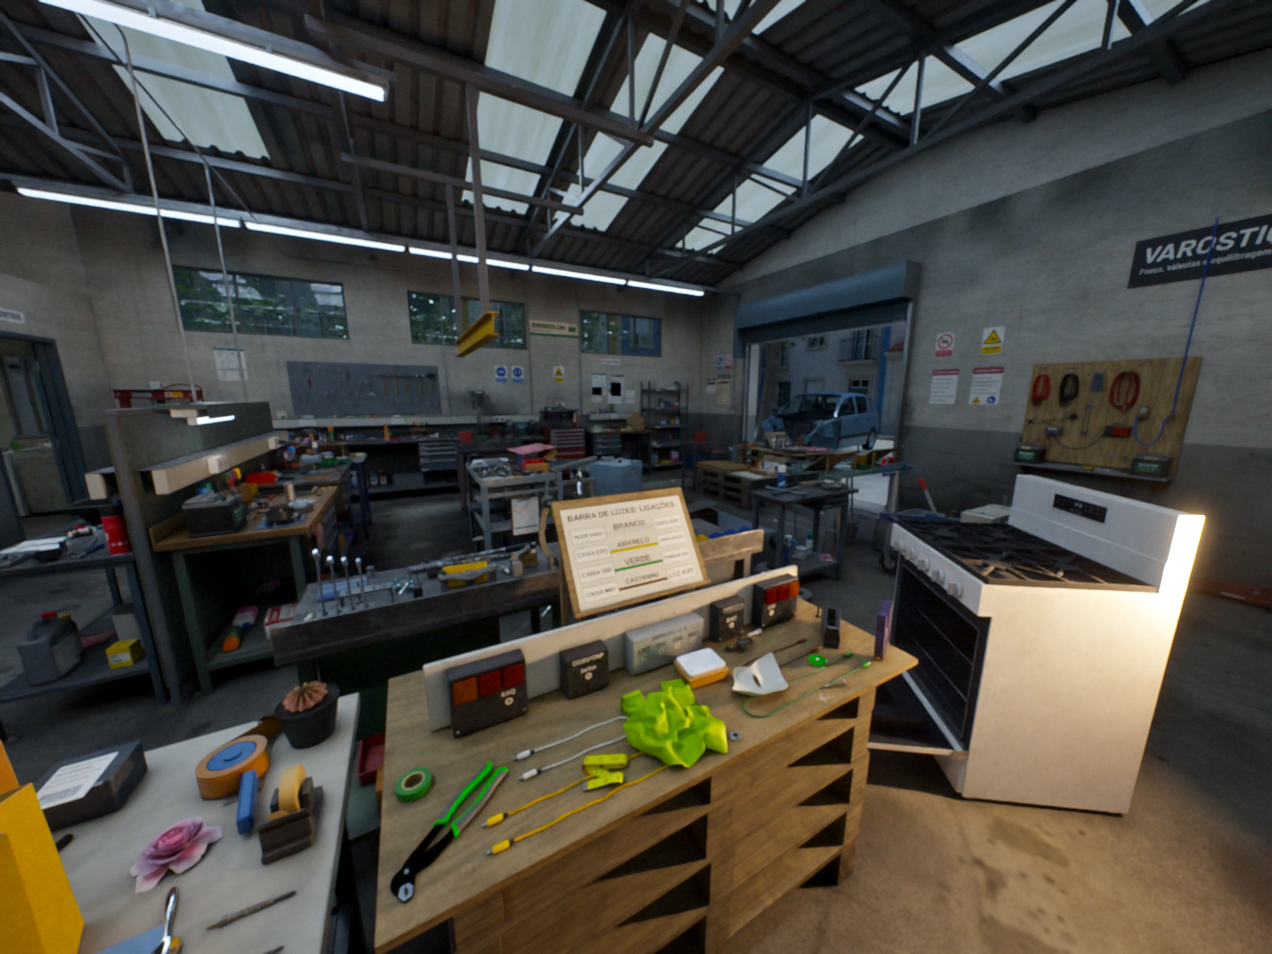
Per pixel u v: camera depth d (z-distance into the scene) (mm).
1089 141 4011
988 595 1535
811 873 1302
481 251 2812
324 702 993
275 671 2465
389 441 6193
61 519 5376
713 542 1874
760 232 7067
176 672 2160
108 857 746
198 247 5410
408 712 1062
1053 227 4281
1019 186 4481
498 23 3473
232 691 2298
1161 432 3646
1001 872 1444
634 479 5157
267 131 4254
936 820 1620
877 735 1738
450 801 831
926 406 5477
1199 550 3664
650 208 6085
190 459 2325
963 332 5045
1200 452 3612
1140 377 3855
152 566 2054
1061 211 4220
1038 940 1264
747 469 6534
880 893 1381
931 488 5515
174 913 666
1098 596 1492
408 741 973
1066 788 1638
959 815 1640
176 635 2187
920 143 3414
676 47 3788
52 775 819
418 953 1227
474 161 2709
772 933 1277
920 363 5493
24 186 3925
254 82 3769
